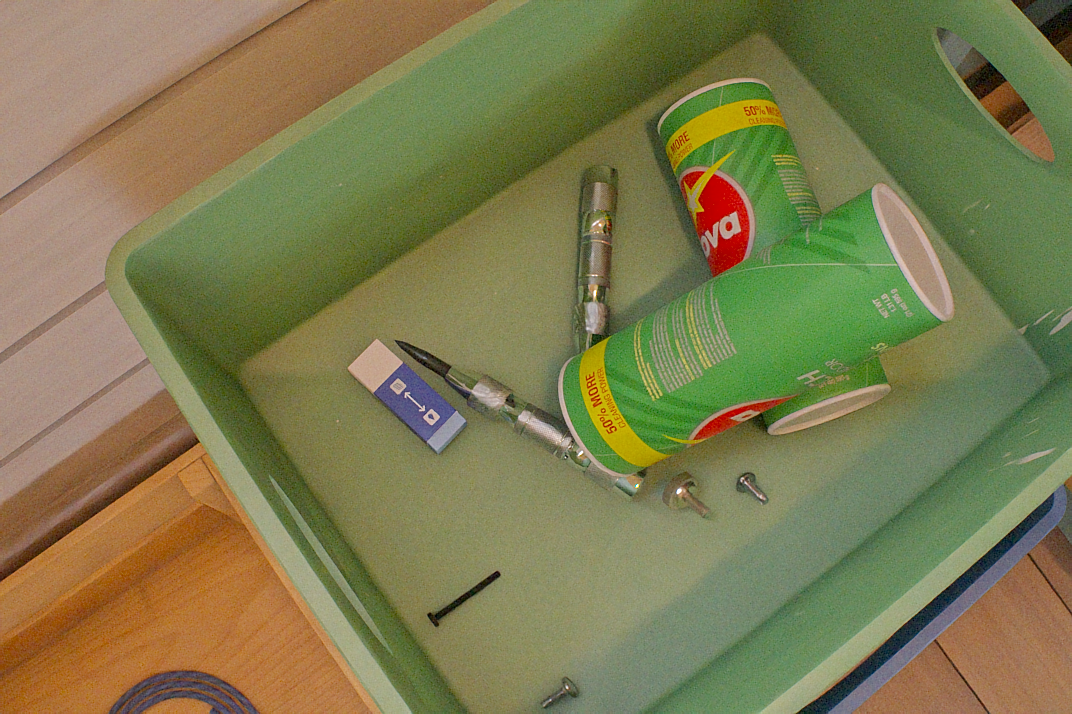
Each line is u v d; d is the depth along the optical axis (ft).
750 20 1.990
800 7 1.900
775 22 1.999
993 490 1.395
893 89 1.812
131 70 1.406
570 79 1.733
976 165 1.736
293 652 2.793
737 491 1.818
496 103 1.643
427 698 1.388
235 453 1.274
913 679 2.827
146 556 2.663
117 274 1.331
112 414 2.321
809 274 1.433
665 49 1.864
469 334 1.883
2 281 1.617
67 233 1.632
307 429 1.833
